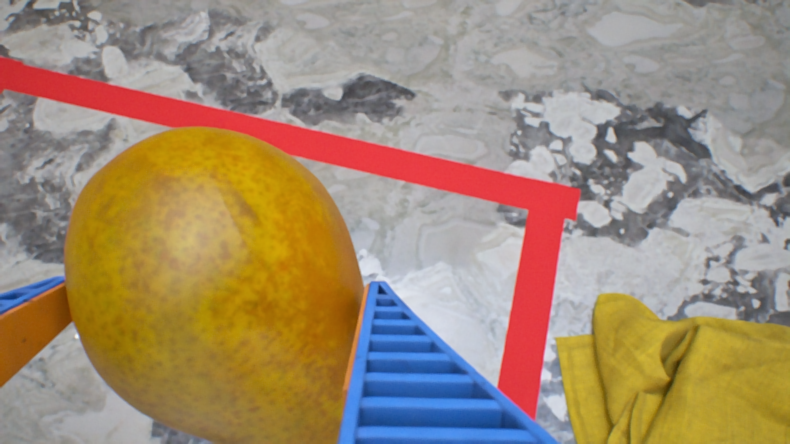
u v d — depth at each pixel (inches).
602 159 23.17
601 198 22.43
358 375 3.78
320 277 5.32
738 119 23.95
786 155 23.21
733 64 25.16
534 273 21.13
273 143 23.53
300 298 5.14
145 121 24.00
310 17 26.39
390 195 22.52
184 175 4.99
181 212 4.82
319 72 25.06
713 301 20.67
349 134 23.71
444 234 21.81
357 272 6.12
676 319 20.40
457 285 20.96
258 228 4.97
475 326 20.32
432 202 22.38
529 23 26.19
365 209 22.26
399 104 24.33
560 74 24.97
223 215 4.89
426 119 24.01
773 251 21.47
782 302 20.64
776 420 18.81
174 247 4.74
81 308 5.01
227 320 4.82
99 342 4.97
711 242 21.63
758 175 22.83
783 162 23.08
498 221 22.03
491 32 25.98
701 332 18.54
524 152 23.32
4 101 24.48
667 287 20.90
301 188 5.57
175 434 18.85
